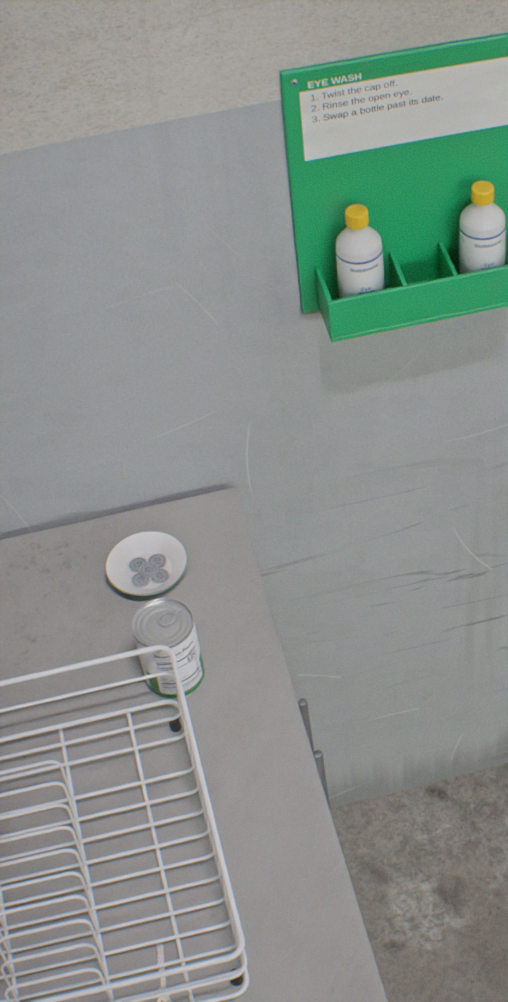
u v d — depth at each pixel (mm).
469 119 1881
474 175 1945
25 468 2076
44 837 1819
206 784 1872
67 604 2052
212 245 1911
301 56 1758
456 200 1965
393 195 1930
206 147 1807
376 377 2153
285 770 1887
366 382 2154
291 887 1781
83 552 2112
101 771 1882
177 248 1898
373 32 1764
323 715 2678
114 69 1696
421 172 1918
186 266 1922
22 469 2075
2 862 1795
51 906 1758
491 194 1917
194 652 1918
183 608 1915
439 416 2244
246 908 1762
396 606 2524
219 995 1689
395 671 2648
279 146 1837
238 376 2076
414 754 2848
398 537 2405
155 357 2010
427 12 1766
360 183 1902
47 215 1805
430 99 1843
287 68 1764
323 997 1690
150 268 1907
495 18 1798
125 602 2055
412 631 2583
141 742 1911
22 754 1870
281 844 1819
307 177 1872
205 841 1820
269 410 2137
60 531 2136
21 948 1696
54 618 2037
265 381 2097
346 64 1775
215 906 1763
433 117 1863
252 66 1748
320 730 2707
